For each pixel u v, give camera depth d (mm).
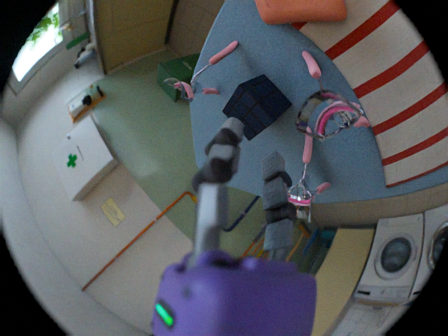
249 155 318
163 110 1188
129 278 755
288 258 1323
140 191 986
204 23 903
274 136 233
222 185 59
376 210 844
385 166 108
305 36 98
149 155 1070
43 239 384
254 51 152
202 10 791
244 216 1288
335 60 94
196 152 527
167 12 825
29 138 446
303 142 198
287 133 210
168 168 1114
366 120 98
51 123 646
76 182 647
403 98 52
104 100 959
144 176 1022
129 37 826
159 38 1127
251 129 179
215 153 74
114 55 883
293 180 267
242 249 1208
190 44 1190
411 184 75
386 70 53
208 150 86
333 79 111
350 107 54
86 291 481
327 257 1086
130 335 384
